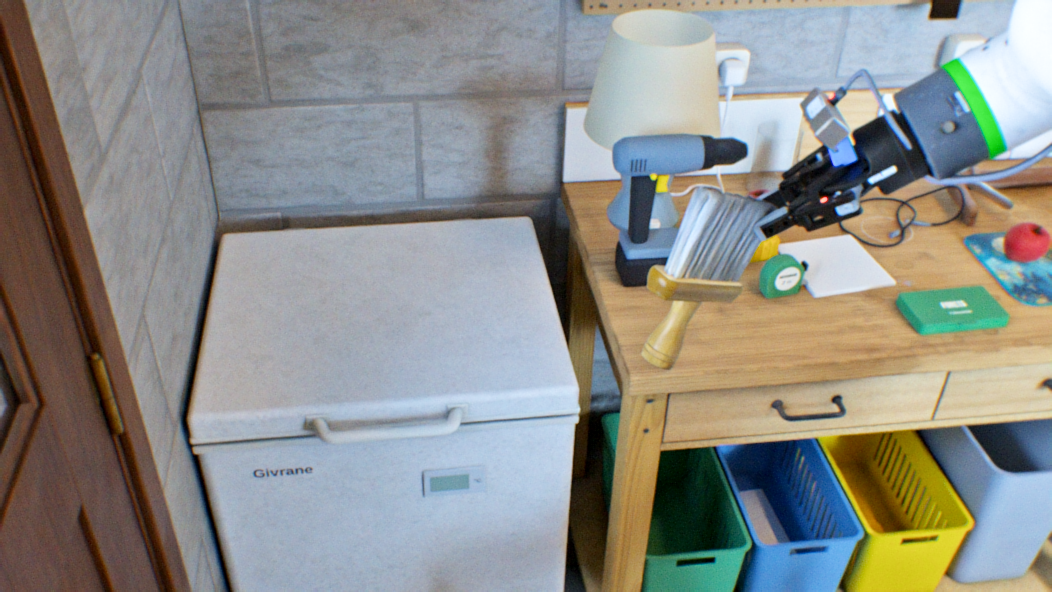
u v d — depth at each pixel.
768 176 1.895
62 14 1.010
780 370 1.449
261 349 1.507
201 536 1.502
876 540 1.872
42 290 0.896
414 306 1.600
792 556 1.867
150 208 1.317
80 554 0.974
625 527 1.663
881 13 1.766
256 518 1.524
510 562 1.666
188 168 1.588
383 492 1.527
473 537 1.616
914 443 2.073
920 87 0.959
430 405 1.428
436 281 1.656
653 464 1.580
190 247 1.561
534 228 1.942
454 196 1.875
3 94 0.841
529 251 1.732
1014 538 1.951
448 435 1.473
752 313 1.547
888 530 2.140
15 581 0.792
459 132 1.798
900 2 1.727
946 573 2.055
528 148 1.835
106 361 1.034
